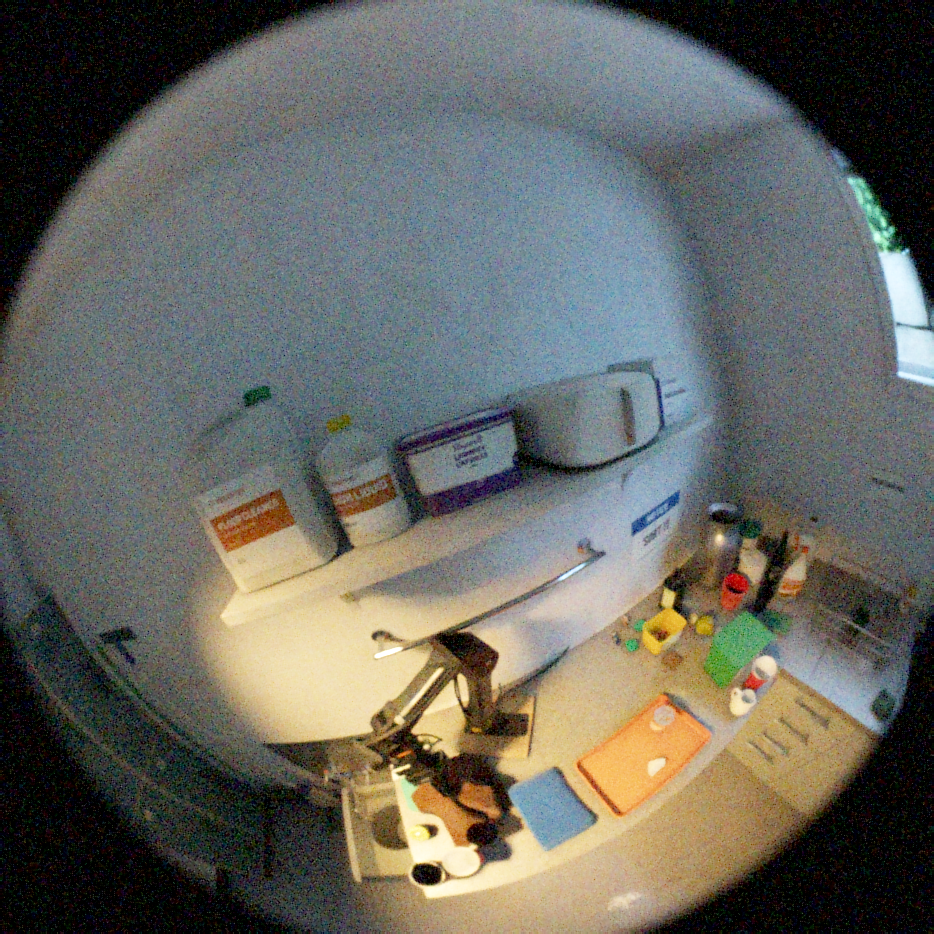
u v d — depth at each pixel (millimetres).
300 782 659
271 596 294
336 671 571
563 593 727
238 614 268
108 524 292
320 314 407
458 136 350
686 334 685
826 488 459
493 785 412
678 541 889
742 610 589
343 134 273
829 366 341
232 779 514
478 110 314
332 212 350
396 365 472
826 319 280
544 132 388
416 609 595
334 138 271
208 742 468
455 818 297
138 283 214
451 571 599
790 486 640
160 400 323
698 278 668
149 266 214
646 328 625
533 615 711
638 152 434
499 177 416
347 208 357
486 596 644
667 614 705
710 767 465
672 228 588
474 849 235
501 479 406
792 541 644
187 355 328
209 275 299
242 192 254
